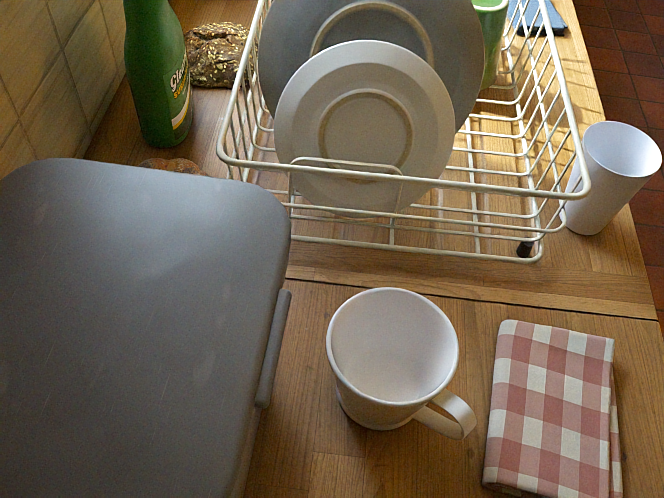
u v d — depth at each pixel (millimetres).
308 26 558
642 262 611
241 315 319
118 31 707
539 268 601
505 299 575
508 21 864
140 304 319
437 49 563
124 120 696
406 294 474
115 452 272
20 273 327
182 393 291
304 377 517
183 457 273
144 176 374
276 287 332
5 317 310
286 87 536
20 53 506
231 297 325
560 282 590
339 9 550
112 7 681
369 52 517
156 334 309
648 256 1784
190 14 832
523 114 688
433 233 622
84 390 289
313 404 502
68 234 344
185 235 348
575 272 599
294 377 516
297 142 549
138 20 563
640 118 2171
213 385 295
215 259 339
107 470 267
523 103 753
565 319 565
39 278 326
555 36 848
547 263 603
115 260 335
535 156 696
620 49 2432
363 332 502
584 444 478
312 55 565
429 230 591
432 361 484
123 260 336
